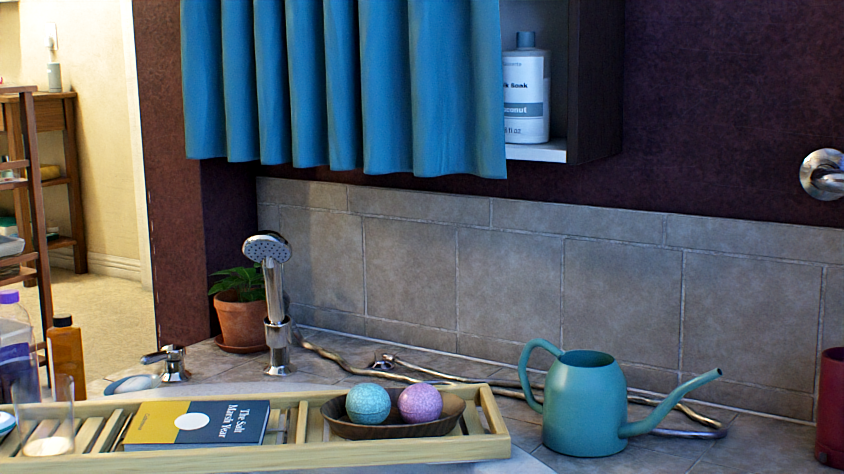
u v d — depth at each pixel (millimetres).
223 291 1916
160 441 1280
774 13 1424
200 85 1697
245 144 1684
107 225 4463
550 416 1411
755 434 1460
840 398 1321
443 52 1475
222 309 1848
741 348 1529
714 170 1513
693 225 1535
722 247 1516
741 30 1454
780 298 1482
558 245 1670
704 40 1486
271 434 1346
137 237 4366
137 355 3400
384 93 1506
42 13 4443
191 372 1766
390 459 1269
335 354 1809
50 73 4330
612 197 1613
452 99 1497
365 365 1788
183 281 1975
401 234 1845
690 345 1573
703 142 1515
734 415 1532
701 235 1531
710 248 1527
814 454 1389
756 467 1352
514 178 1706
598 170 1618
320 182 1930
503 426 1311
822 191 1422
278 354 1737
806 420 1494
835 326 1446
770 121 1455
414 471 1382
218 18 1695
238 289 1935
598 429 1381
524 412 1558
